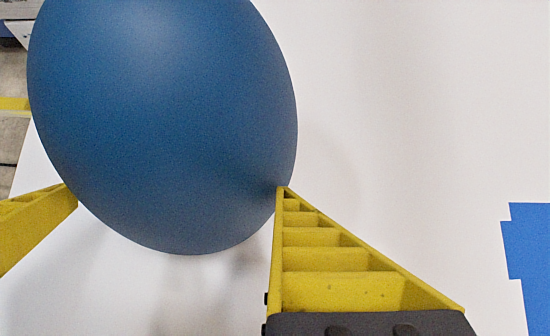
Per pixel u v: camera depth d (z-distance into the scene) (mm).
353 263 90
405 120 238
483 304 195
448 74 253
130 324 187
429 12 275
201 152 97
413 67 254
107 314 188
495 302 195
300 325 62
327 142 230
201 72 87
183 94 87
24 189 213
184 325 188
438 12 275
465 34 268
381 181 222
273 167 126
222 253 203
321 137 231
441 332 59
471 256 205
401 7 275
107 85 81
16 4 842
